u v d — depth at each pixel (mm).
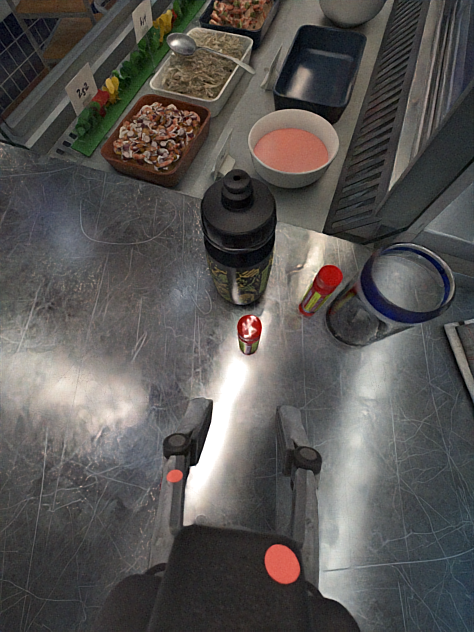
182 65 551
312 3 653
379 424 304
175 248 390
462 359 318
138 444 304
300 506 84
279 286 366
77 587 262
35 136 496
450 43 431
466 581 255
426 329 340
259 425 308
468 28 480
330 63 563
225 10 630
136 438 307
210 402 144
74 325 355
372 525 273
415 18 581
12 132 487
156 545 72
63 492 290
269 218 204
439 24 468
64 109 527
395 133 408
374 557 264
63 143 552
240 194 190
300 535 74
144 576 55
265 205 207
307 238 390
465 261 364
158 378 329
